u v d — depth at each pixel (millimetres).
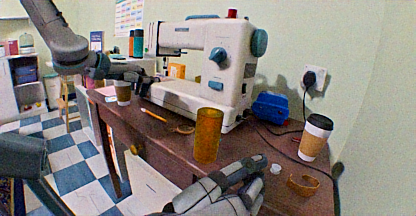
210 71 397
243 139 405
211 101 418
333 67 478
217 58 356
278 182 267
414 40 175
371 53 383
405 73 208
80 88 1239
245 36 330
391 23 272
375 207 195
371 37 369
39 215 597
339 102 492
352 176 348
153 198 779
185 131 389
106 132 729
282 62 586
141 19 1018
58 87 1884
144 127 401
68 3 1773
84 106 1434
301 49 530
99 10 1431
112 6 1238
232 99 384
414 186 122
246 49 349
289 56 564
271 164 317
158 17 917
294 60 557
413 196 117
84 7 1742
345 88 468
